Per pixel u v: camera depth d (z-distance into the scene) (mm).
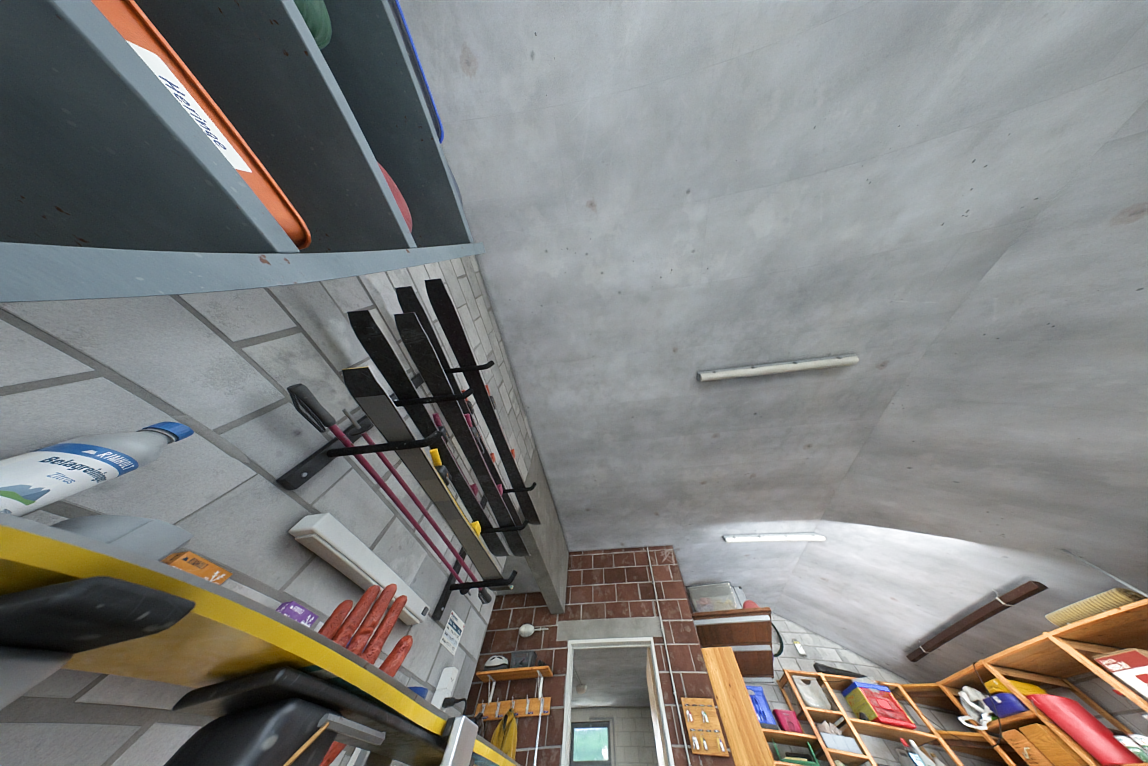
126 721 561
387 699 306
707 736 2612
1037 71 1596
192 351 617
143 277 274
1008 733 3490
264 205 360
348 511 855
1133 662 2731
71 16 290
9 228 366
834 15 1445
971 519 2892
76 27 290
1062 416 2299
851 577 3877
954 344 2253
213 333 644
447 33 1443
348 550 789
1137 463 2332
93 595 153
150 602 164
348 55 698
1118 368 2111
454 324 1127
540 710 2796
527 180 1695
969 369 2302
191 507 597
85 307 541
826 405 2610
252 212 348
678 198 1742
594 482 3224
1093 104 1674
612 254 1907
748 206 1771
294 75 478
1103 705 3288
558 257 1917
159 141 317
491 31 1434
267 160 529
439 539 1237
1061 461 2441
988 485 2685
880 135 1644
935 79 1567
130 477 550
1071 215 1862
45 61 301
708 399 2573
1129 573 2718
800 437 2829
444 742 394
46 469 450
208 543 614
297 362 768
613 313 2130
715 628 3509
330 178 534
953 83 1580
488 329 1996
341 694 268
